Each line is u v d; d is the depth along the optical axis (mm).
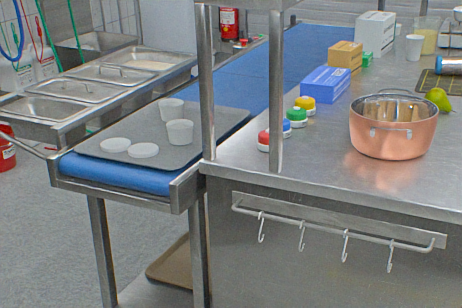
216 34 5771
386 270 1751
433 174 1749
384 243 1634
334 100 2256
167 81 2543
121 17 4908
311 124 2080
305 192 1733
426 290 1726
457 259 1649
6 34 4116
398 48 2873
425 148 1827
